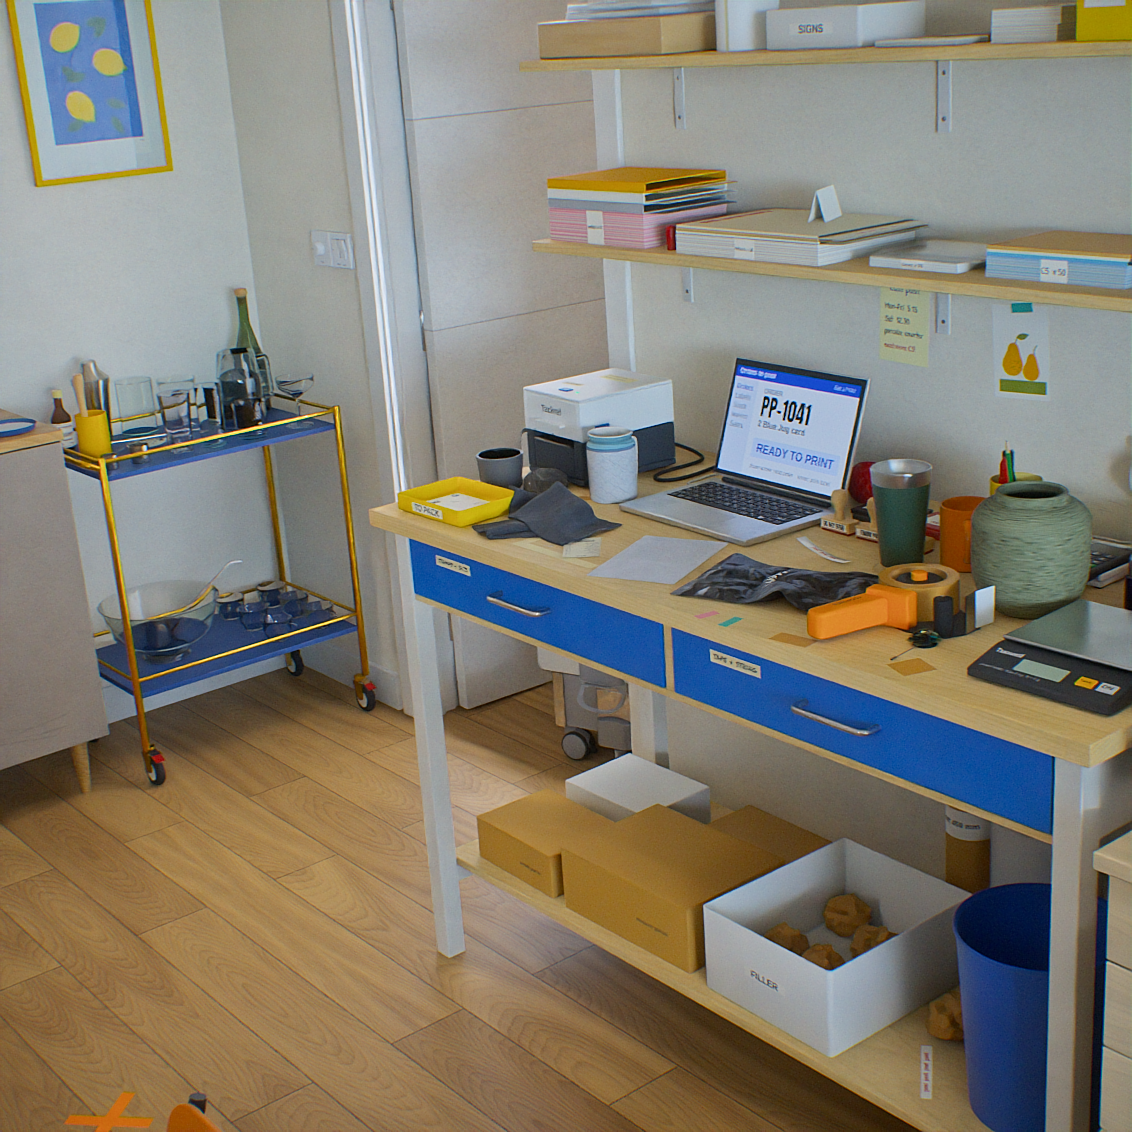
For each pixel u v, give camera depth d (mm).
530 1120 2796
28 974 3341
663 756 3552
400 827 3840
